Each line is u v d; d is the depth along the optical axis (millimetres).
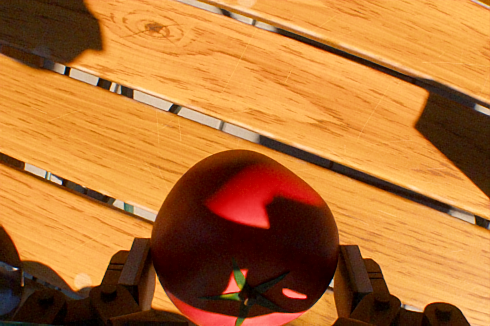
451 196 375
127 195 384
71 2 388
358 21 379
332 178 378
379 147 377
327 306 378
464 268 374
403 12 377
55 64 1119
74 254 386
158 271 210
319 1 380
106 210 385
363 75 378
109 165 385
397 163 377
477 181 374
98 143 386
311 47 380
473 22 375
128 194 384
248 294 200
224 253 192
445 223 375
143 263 205
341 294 213
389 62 378
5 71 390
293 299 205
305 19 380
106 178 385
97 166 386
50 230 387
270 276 199
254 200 193
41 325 59
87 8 387
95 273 385
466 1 375
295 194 201
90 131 386
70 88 387
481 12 375
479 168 374
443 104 375
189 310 208
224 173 200
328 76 379
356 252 217
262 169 202
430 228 375
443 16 376
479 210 374
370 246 377
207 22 383
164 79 384
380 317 176
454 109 375
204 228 192
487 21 374
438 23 376
